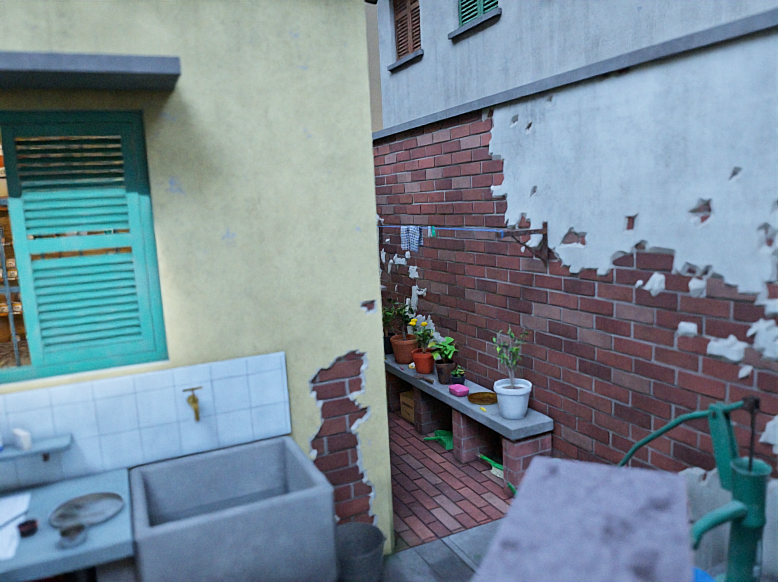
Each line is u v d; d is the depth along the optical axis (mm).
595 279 3005
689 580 1234
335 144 2571
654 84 2535
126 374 2313
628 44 5160
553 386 3403
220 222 2402
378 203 5347
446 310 4437
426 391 4205
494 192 3703
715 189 2332
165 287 2340
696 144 2385
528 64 6405
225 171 2387
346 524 2735
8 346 3671
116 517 1945
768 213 2146
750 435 2313
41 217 2174
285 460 2552
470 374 4223
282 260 2530
